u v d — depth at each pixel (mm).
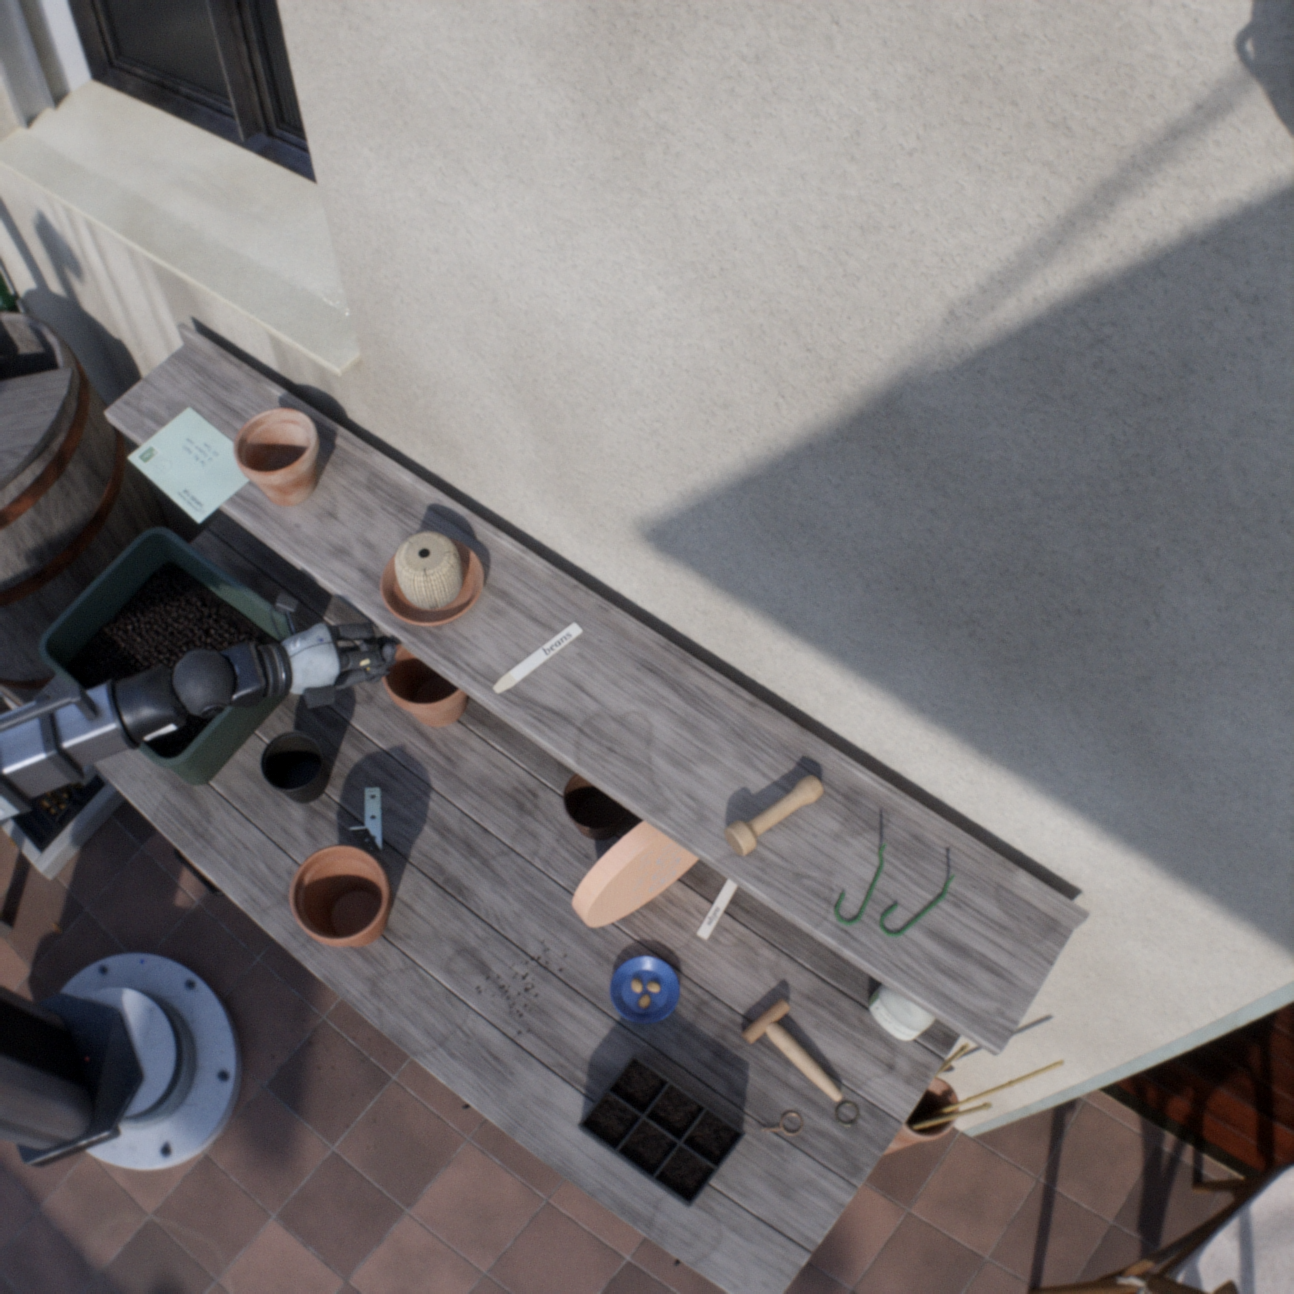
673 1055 1411
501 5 752
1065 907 1113
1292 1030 2209
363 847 1524
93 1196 1992
